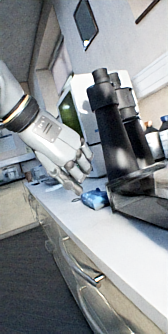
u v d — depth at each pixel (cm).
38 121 29.8
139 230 26.8
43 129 29.8
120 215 35.0
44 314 114.7
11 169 305.8
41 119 30.1
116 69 113.1
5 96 24.8
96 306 48.4
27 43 253.8
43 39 221.1
